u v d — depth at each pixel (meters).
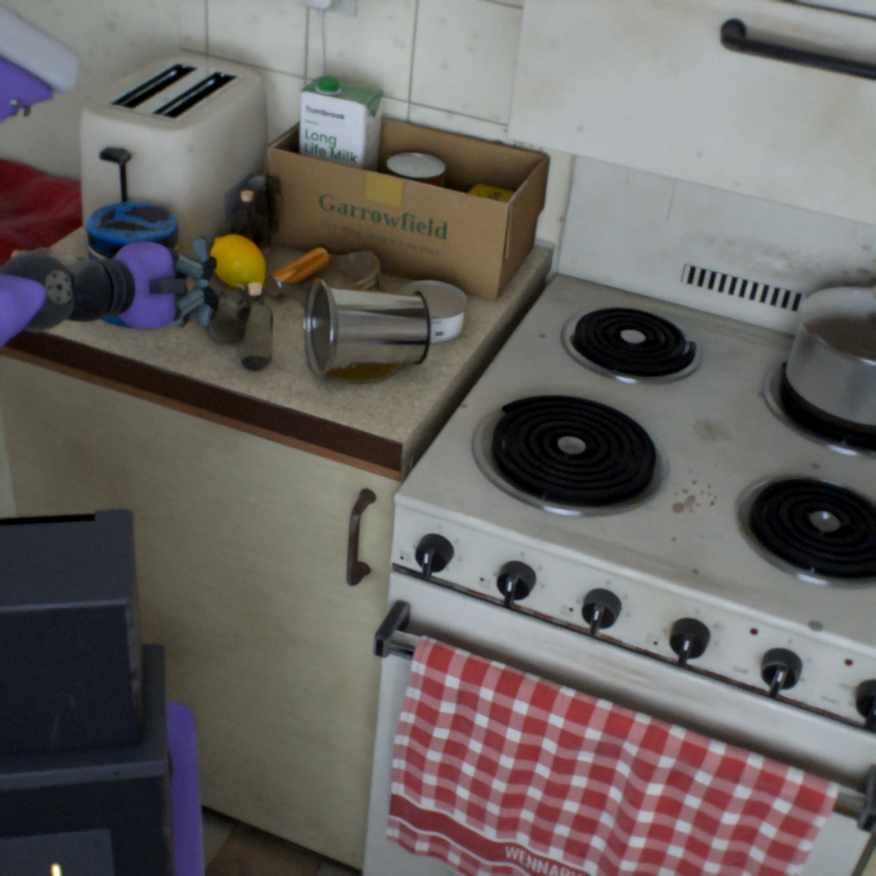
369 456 1.337
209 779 1.837
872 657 1.144
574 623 1.269
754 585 1.197
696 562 1.217
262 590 1.566
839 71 1.051
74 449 1.558
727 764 1.200
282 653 1.617
